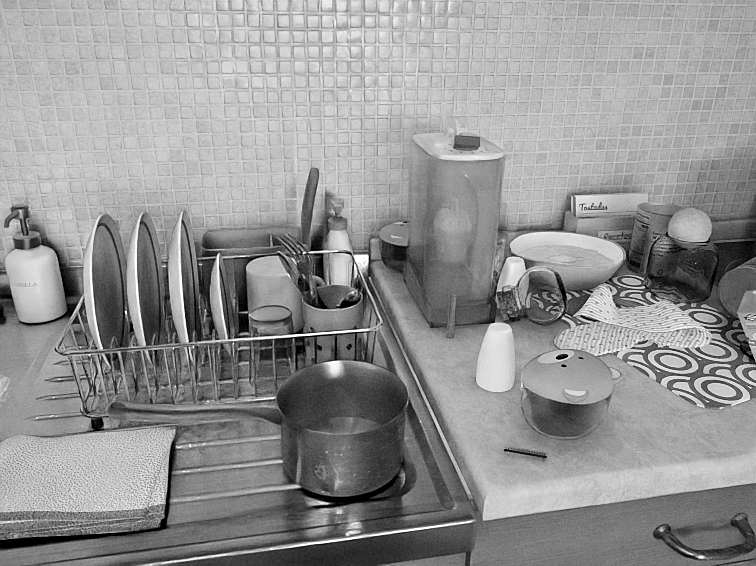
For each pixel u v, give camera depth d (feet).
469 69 3.464
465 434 2.253
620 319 3.030
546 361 2.208
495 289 3.260
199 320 2.934
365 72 3.362
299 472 2.150
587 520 2.214
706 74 3.742
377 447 2.097
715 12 3.602
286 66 3.274
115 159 3.290
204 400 2.644
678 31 3.608
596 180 3.873
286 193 3.535
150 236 2.852
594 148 3.791
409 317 3.084
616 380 2.153
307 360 2.667
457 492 2.122
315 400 2.455
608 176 3.878
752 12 3.644
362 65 3.348
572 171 3.818
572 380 2.108
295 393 2.366
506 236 3.192
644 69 3.654
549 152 3.745
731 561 2.459
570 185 3.852
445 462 2.259
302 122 3.399
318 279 3.079
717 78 3.764
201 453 2.351
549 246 3.688
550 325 3.029
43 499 2.048
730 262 3.764
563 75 3.577
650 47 3.611
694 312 3.164
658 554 2.359
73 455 2.255
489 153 2.696
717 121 3.875
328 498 2.148
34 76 3.073
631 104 3.723
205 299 3.519
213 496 2.139
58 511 2.001
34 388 2.725
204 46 3.166
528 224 3.905
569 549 2.254
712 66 3.727
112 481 2.134
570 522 2.201
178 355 2.712
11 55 3.020
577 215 3.808
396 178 3.623
